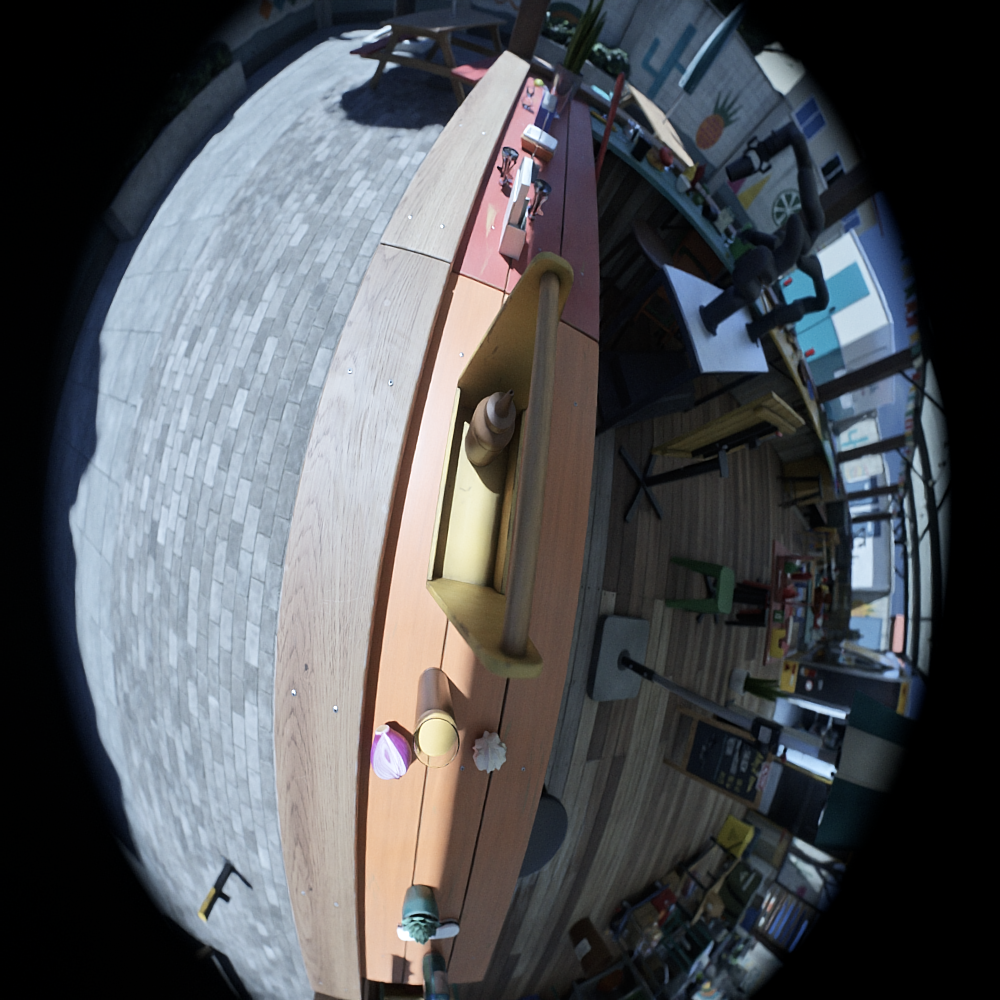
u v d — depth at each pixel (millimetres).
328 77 1407
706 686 1822
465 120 493
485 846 386
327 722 307
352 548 347
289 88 1254
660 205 1173
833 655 2101
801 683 2057
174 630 837
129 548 732
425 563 420
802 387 1329
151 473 851
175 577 879
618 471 1695
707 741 1364
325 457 347
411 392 389
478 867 375
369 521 357
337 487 348
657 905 1230
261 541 1096
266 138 1179
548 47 2072
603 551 1603
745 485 2255
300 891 229
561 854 1327
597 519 1612
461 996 890
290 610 312
